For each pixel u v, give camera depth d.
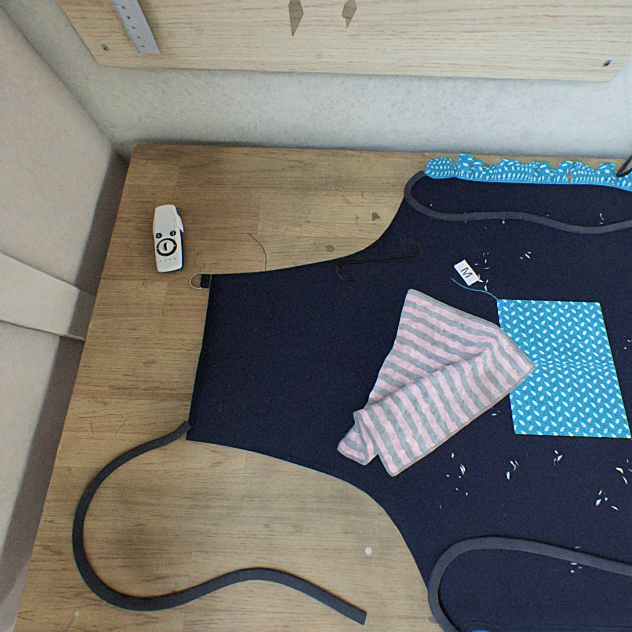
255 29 0.378
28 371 0.428
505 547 0.374
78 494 0.394
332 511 0.390
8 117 0.389
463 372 0.418
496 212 0.507
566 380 0.437
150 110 0.509
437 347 0.446
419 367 0.437
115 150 0.592
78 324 0.495
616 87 0.447
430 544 0.376
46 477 0.463
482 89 0.457
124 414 0.422
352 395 0.430
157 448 0.410
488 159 0.546
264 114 0.509
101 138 0.553
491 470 0.404
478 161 0.523
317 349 0.448
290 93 0.473
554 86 0.449
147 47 0.387
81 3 0.359
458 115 0.499
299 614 0.360
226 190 0.525
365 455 0.388
